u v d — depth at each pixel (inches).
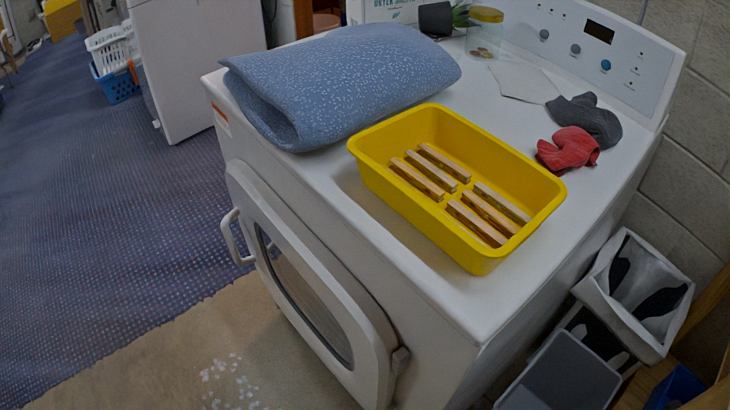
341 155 20.72
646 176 34.39
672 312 30.68
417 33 23.13
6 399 38.23
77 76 120.21
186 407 43.61
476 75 26.98
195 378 46.68
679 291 32.77
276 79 19.94
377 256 17.72
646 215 36.25
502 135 21.87
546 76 27.38
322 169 19.99
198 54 72.60
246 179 26.40
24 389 40.56
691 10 21.48
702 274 31.40
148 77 68.18
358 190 18.90
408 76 20.36
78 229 65.04
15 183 76.61
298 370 48.20
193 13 66.24
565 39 25.81
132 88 102.71
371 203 18.30
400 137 19.51
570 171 19.71
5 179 78.28
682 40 23.97
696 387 28.65
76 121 94.78
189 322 52.70
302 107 18.59
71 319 51.15
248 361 48.90
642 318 38.91
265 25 88.50
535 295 15.85
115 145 83.92
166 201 69.80
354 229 17.71
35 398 40.07
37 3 167.98
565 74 26.95
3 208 70.00
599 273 35.10
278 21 82.50
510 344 22.46
